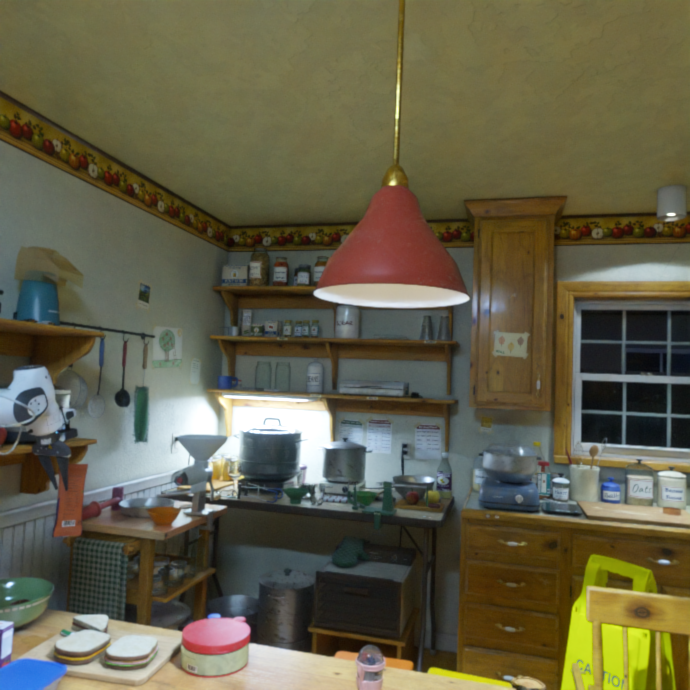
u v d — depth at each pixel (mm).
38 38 1743
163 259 3102
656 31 1585
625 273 3179
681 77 1807
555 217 3097
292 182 2915
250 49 1754
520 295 3003
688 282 3077
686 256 3107
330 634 2838
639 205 3042
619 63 1745
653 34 1598
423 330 3294
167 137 2429
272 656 1530
